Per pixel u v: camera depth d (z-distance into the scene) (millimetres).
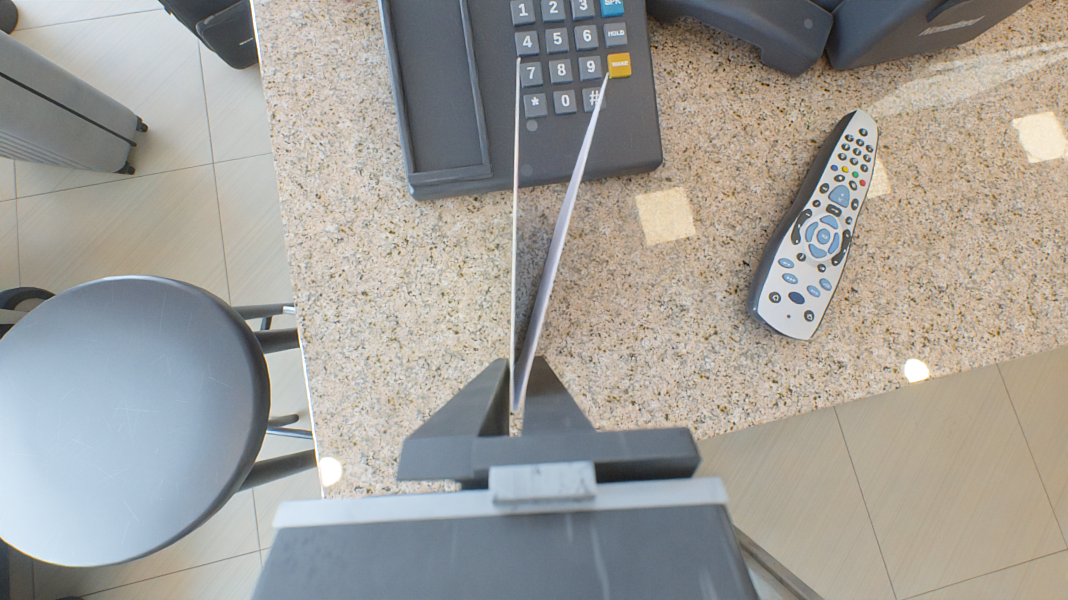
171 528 411
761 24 309
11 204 1177
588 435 87
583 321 304
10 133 921
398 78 275
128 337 439
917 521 1168
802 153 335
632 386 298
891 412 1213
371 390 288
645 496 81
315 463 658
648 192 323
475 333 298
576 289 307
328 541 79
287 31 328
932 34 314
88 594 1037
